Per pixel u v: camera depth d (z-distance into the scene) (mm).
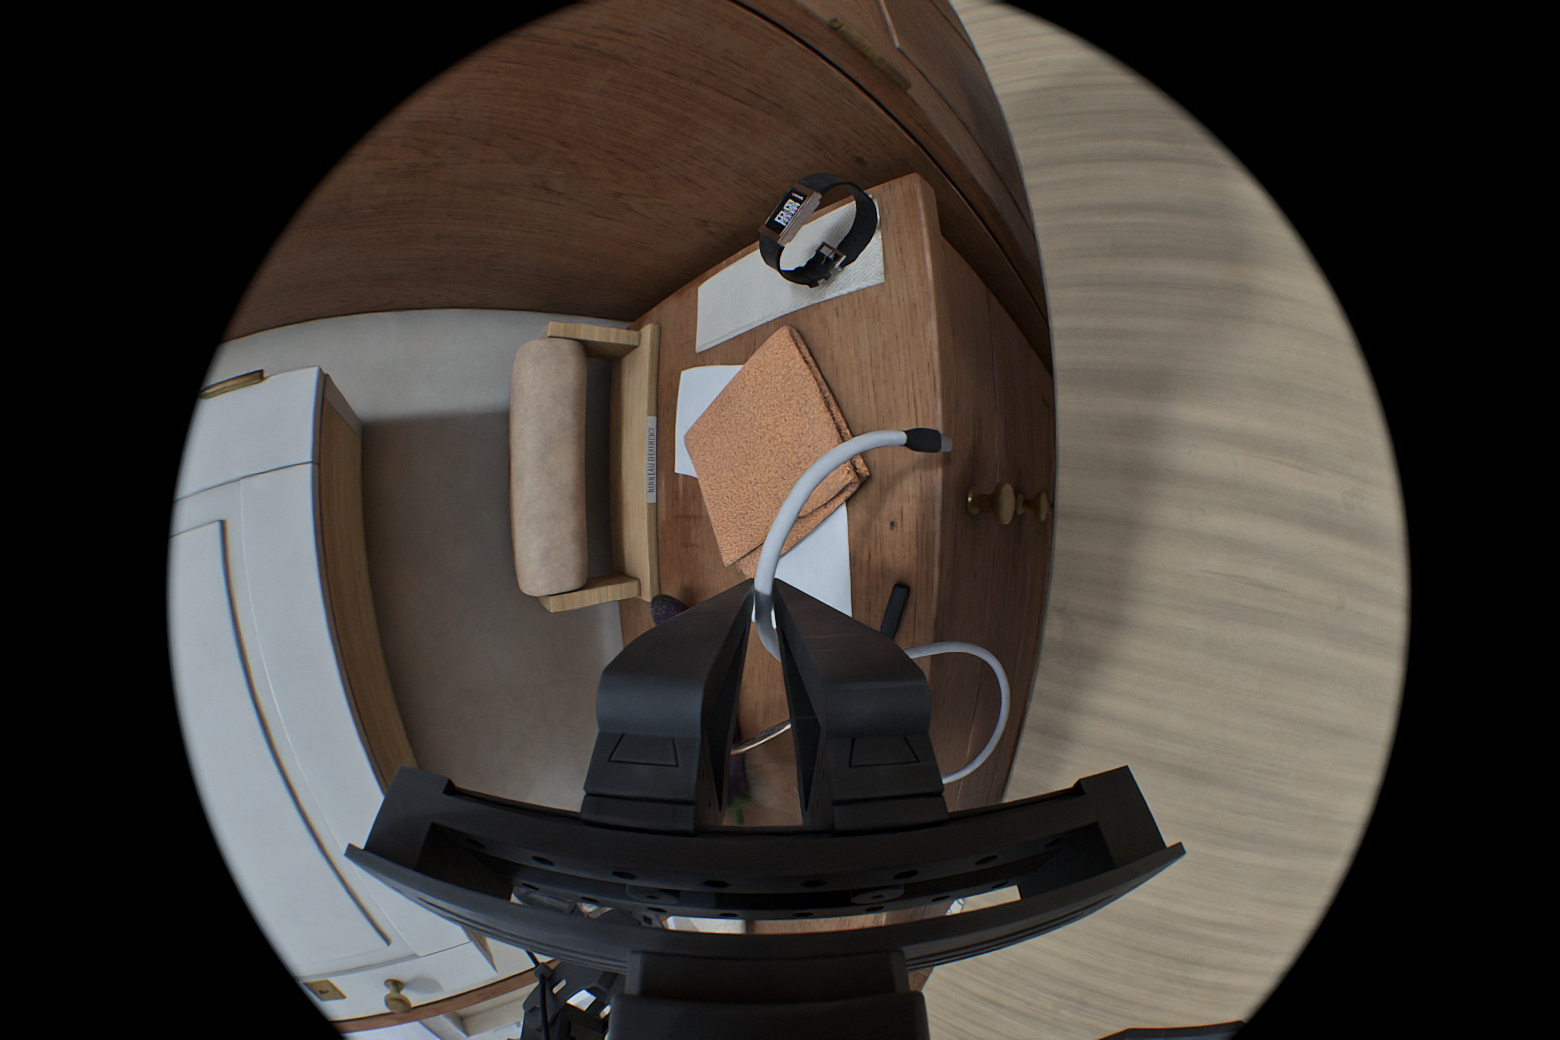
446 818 52
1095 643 141
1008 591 410
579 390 358
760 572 131
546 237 245
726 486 325
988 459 319
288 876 110
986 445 312
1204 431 95
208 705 77
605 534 526
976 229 257
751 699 373
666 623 97
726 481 324
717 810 92
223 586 94
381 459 299
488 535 413
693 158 185
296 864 120
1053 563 150
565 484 367
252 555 113
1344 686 56
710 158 187
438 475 355
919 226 188
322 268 125
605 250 291
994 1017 180
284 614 137
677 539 416
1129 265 95
